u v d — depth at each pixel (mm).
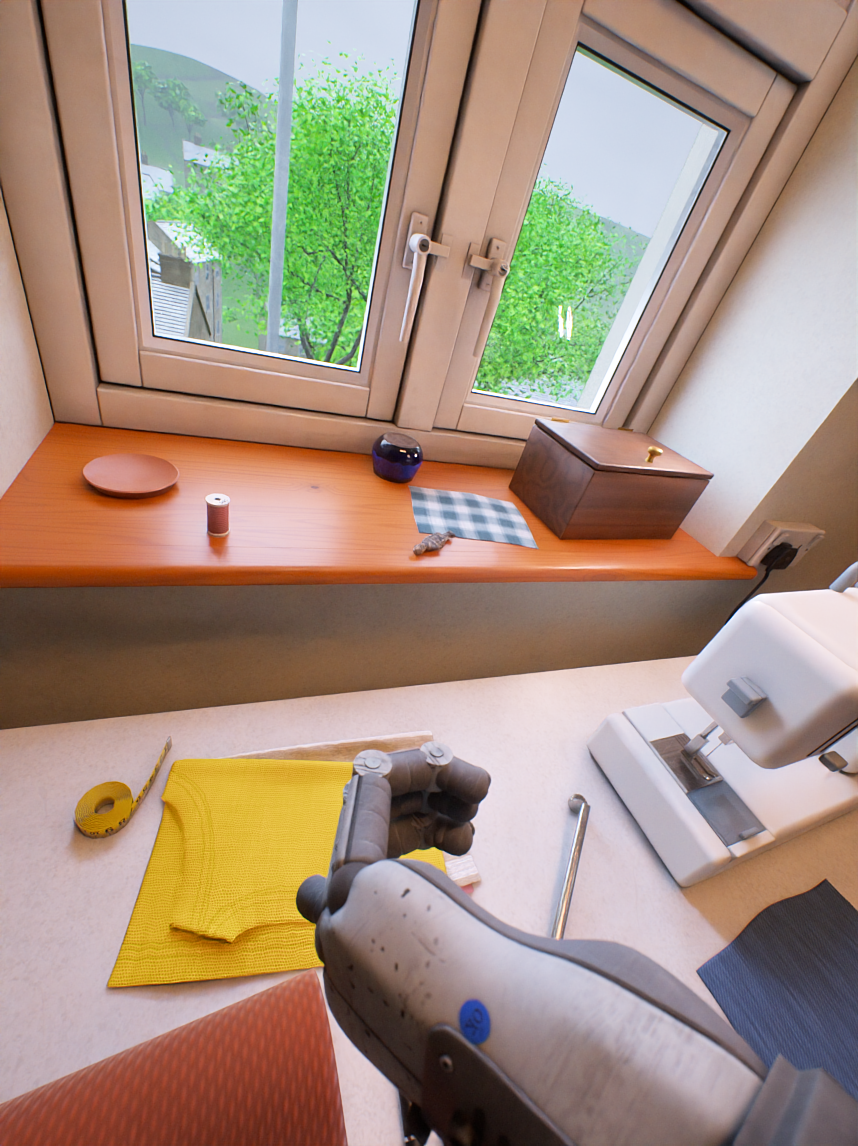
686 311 866
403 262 670
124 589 523
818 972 437
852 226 681
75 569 448
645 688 704
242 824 405
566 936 410
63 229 536
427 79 562
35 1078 278
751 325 812
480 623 771
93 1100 242
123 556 475
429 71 558
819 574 1050
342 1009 109
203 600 567
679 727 553
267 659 668
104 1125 235
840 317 694
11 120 474
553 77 597
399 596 670
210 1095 250
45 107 476
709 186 755
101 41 470
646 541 841
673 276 826
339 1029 327
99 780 416
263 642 644
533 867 450
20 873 352
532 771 537
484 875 433
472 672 860
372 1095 306
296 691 735
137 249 587
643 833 509
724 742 470
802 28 633
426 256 681
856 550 1031
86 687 597
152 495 566
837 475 820
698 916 452
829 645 363
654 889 462
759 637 392
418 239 625
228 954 339
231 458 700
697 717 575
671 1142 70
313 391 753
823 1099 71
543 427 784
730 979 413
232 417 725
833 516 906
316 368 747
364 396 785
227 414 720
